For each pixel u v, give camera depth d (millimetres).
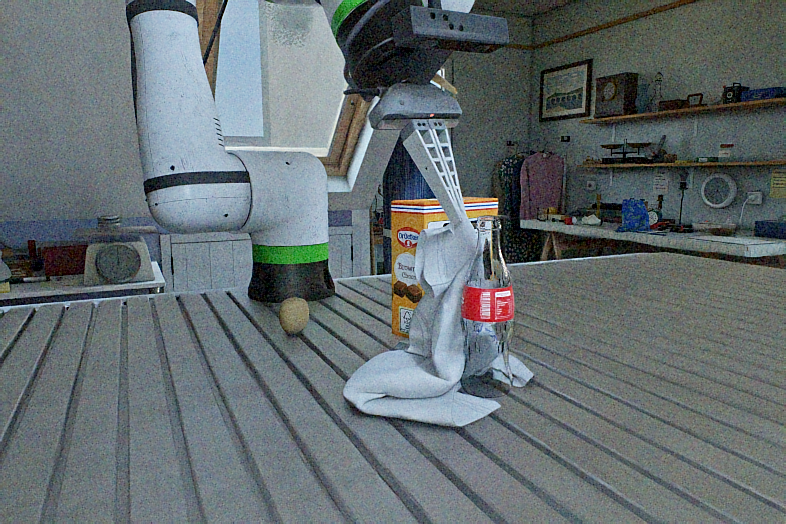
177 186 814
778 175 3417
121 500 402
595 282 1128
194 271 2667
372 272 3104
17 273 2123
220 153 859
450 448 451
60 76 1907
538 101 5302
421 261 589
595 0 4599
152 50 825
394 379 526
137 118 841
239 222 895
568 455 440
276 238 950
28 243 2227
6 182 2179
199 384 590
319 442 462
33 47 1803
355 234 2986
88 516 363
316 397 577
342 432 483
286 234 948
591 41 4668
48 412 522
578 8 4771
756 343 724
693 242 3096
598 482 405
